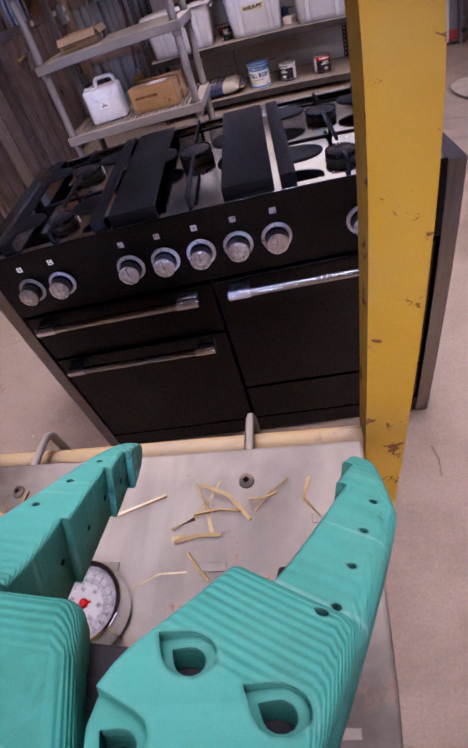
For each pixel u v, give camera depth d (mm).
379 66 139
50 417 1772
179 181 998
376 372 261
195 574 272
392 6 124
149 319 1079
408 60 136
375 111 151
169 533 296
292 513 283
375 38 132
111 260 948
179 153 1049
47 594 73
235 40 3429
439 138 156
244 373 1229
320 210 846
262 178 830
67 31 3985
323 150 918
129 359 1154
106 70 4538
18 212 1125
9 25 2994
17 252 952
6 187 2946
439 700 853
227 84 3734
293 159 852
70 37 2260
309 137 974
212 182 948
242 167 887
